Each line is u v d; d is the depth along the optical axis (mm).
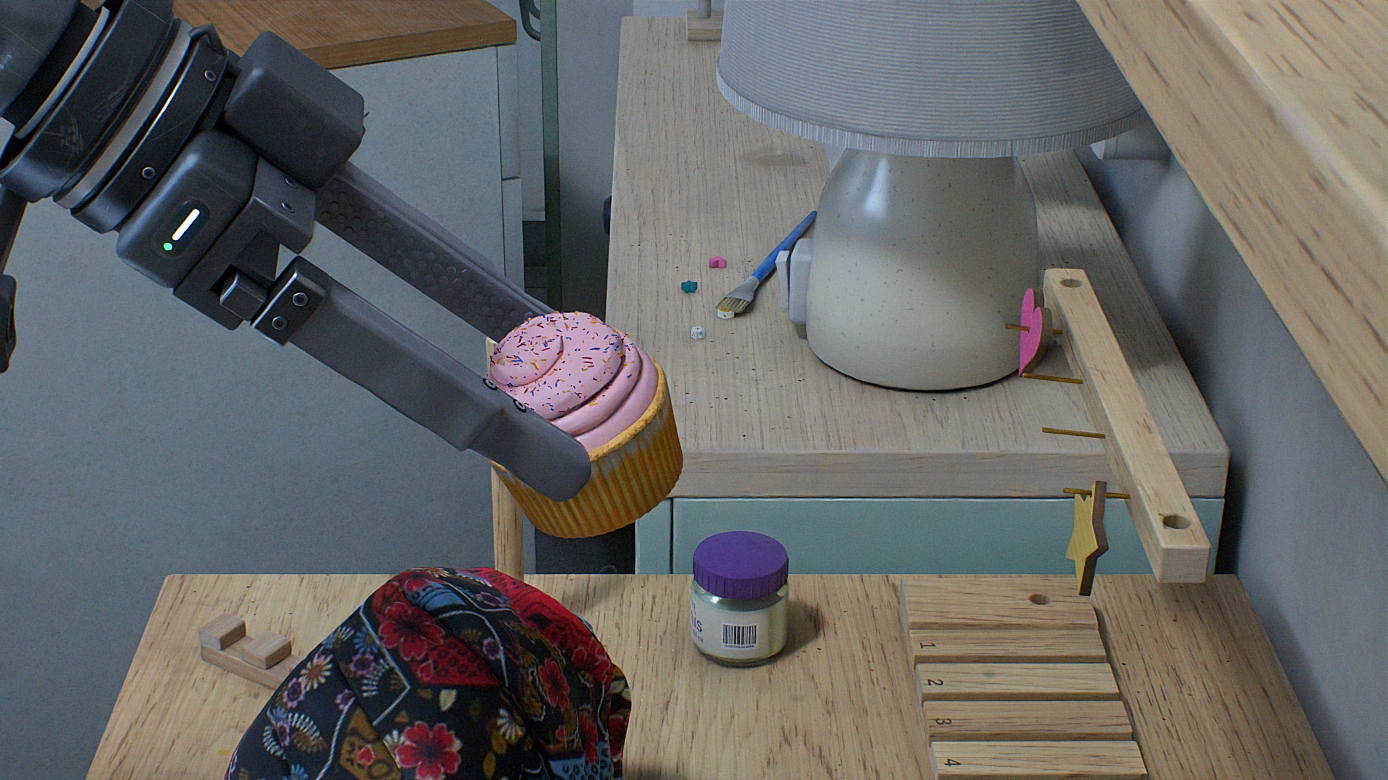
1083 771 887
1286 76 227
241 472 1867
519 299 663
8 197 581
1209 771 917
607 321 1217
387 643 738
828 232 1133
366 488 1935
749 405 1121
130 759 918
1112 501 1093
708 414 1111
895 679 979
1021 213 1118
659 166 1446
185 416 1819
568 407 623
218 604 1031
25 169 554
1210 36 247
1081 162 1537
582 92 2328
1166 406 1124
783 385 1143
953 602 998
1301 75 228
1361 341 194
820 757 924
